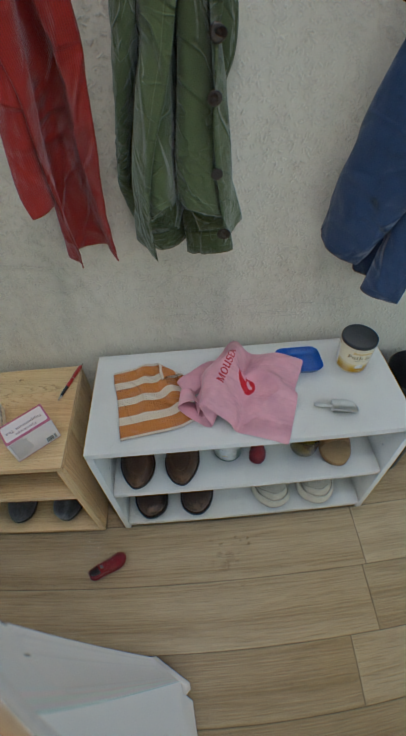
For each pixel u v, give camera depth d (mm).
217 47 407
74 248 731
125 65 430
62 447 872
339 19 507
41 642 306
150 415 882
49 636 339
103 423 879
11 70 433
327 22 512
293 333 1043
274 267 874
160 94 437
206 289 908
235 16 475
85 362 1071
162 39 398
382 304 983
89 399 1109
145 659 752
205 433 847
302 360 985
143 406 895
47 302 902
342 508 1204
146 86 436
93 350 1037
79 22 494
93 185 635
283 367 939
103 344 1022
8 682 174
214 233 684
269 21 512
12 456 859
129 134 538
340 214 680
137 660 668
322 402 893
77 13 482
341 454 1030
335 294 947
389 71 498
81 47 451
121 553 1117
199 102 465
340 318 1012
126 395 928
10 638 248
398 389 909
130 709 356
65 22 418
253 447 1047
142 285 886
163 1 368
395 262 682
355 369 937
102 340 1011
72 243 722
